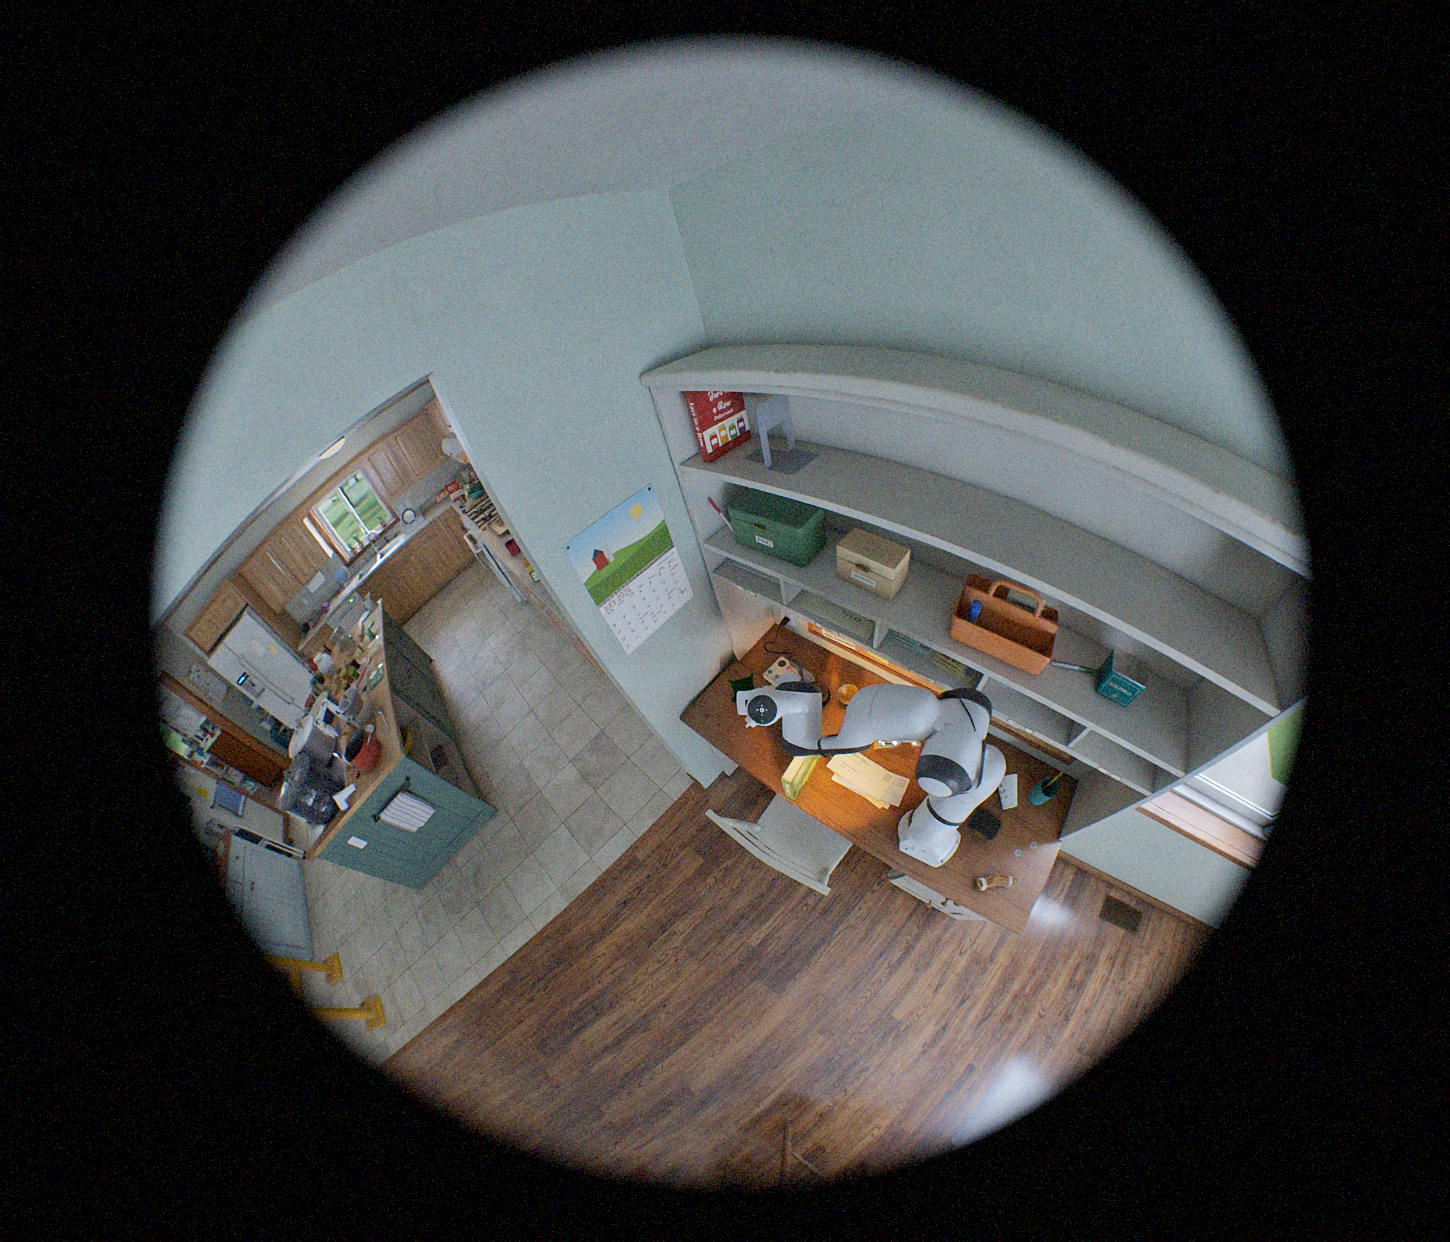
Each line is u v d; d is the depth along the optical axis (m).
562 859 1.837
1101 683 0.572
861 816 1.119
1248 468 0.207
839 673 1.513
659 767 2.180
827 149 0.352
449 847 1.835
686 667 1.469
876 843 1.044
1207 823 0.535
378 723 1.602
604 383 0.781
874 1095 0.721
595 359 0.733
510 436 0.678
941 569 0.933
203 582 1.711
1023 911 0.729
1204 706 0.406
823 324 0.689
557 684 2.766
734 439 1.001
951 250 0.399
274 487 0.330
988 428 0.427
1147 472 0.266
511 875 1.772
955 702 0.622
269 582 2.360
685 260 0.736
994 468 0.651
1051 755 0.973
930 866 0.940
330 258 0.209
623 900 1.643
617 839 1.899
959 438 0.667
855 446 0.874
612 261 0.617
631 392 0.845
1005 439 0.591
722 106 0.240
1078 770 0.922
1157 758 0.442
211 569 1.777
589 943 1.471
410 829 1.510
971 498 0.684
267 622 2.286
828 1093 0.775
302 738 1.290
